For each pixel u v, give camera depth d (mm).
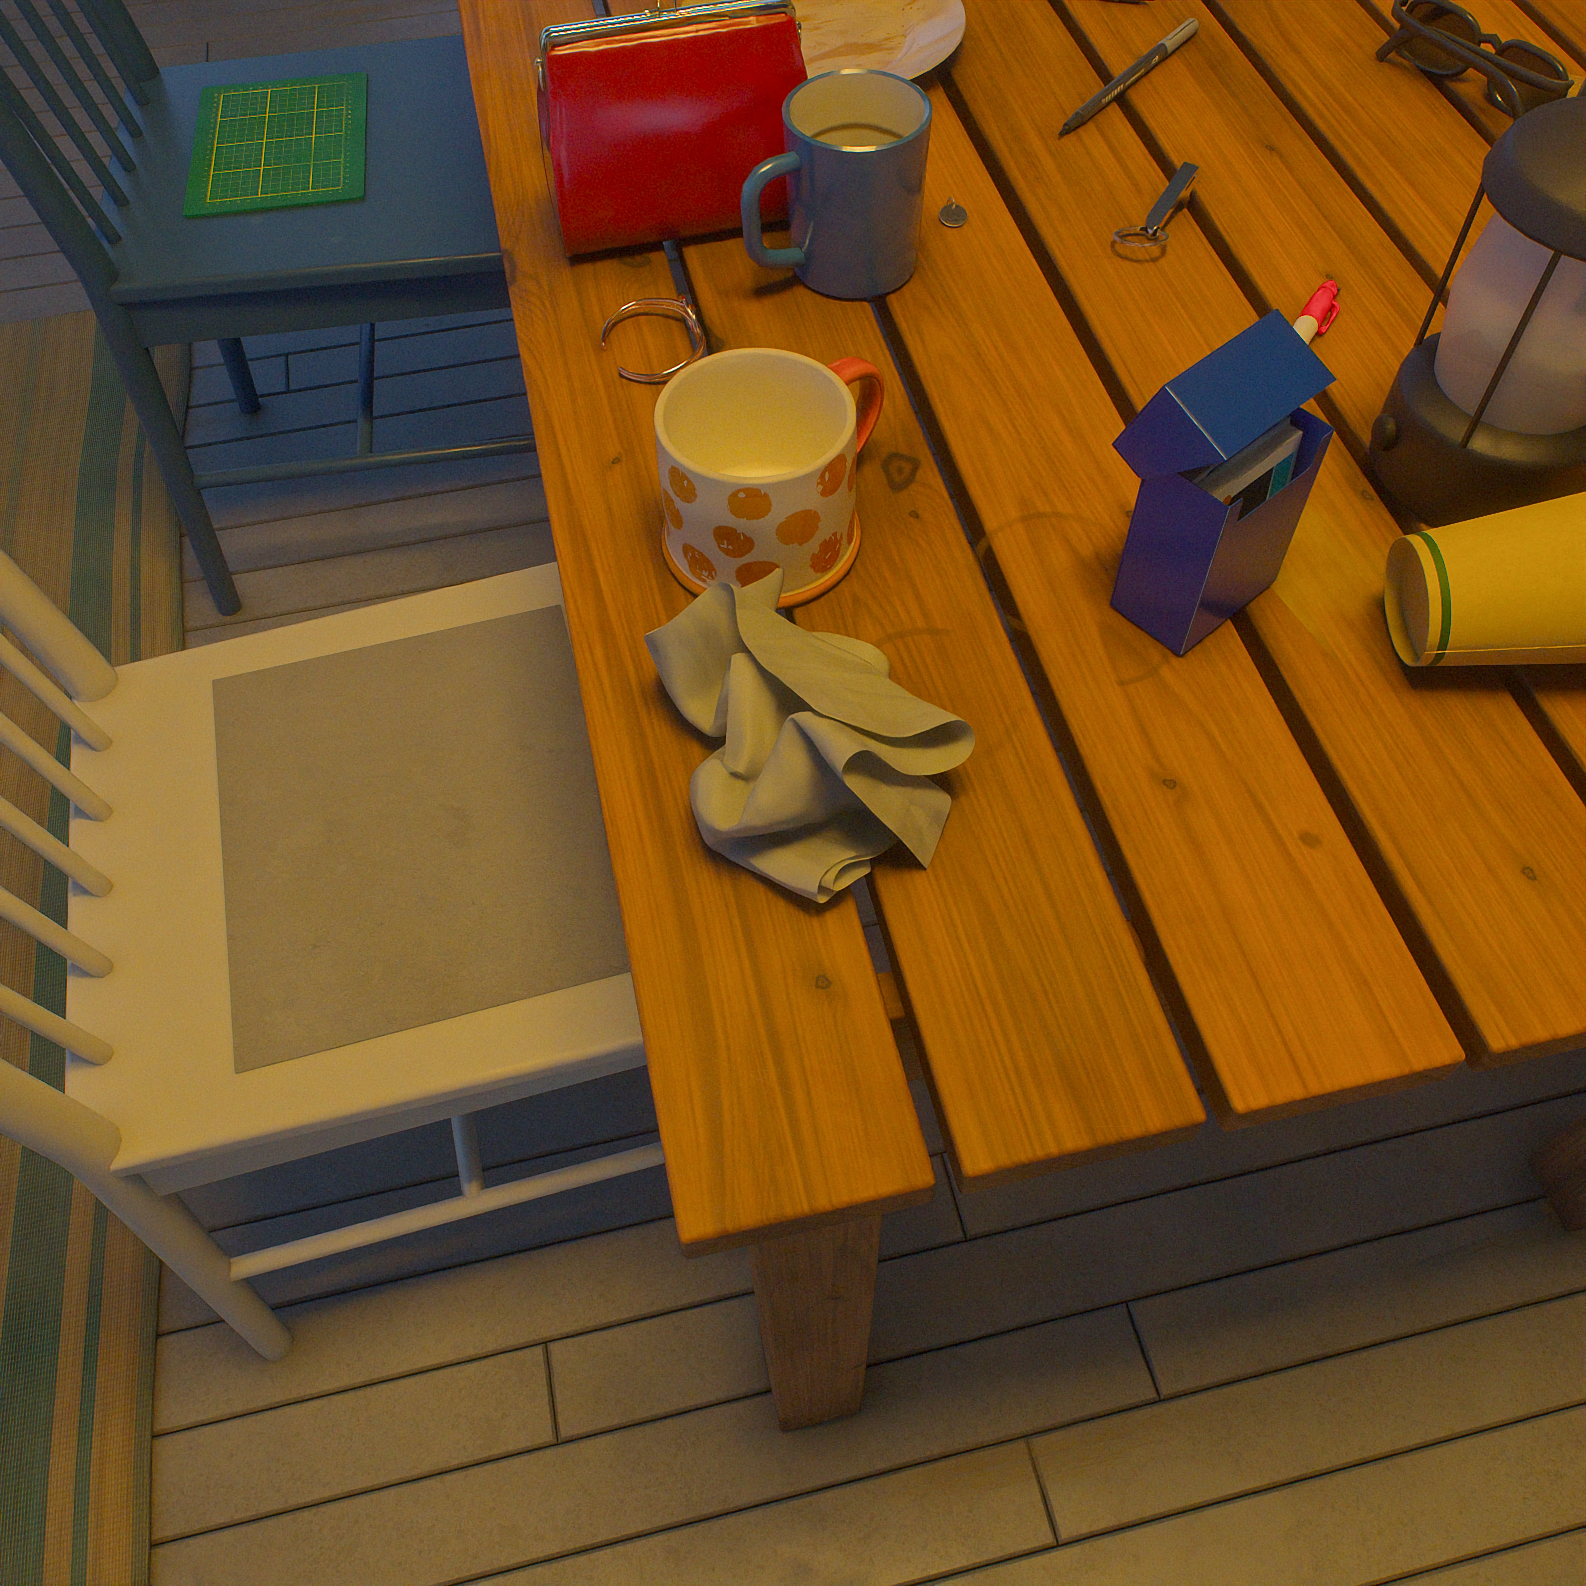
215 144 1424
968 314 797
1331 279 812
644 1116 1305
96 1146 801
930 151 892
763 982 557
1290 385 573
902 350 793
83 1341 1188
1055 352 777
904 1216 1248
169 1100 838
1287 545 652
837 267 786
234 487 1795
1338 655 650
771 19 760
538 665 1026
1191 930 568
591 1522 1112
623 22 745
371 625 1053
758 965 562
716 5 754
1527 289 599
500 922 903
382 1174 1276
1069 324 792
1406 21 911
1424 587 625
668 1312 1209
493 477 1799
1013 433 740
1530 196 570
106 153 2238
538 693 1011
